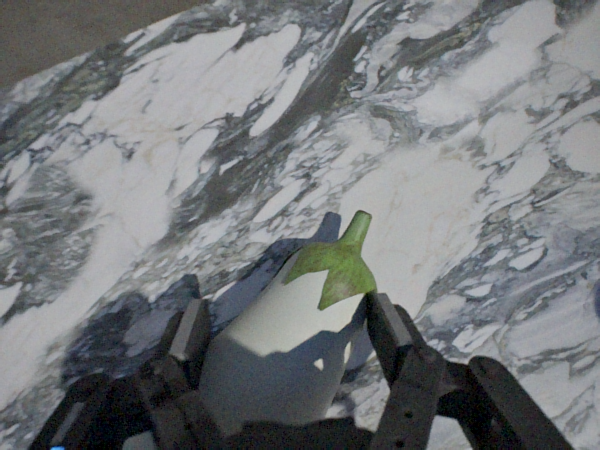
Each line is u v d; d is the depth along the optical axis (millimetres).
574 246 188
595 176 198
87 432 90
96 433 102
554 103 216
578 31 229
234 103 254
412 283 195
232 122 249
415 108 230
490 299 186
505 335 180
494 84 226
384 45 249
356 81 243
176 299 213
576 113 211
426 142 221
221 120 251
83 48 352
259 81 256
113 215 240
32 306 227
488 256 193
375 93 238
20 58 339
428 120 225
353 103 238
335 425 93
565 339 175
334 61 252
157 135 255
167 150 250
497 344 179
